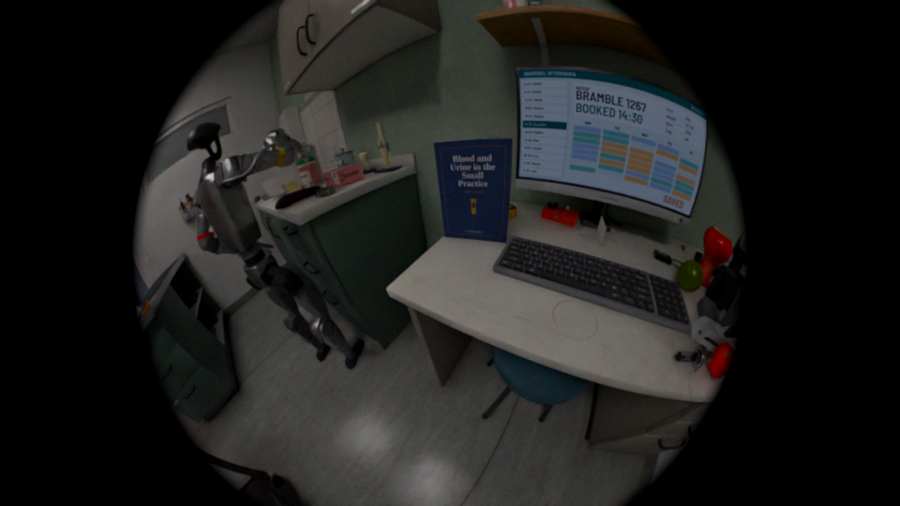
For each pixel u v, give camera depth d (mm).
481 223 445
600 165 341
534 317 272
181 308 521
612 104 243
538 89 320
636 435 223
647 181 281
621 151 291
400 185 820
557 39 264
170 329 326
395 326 1054
